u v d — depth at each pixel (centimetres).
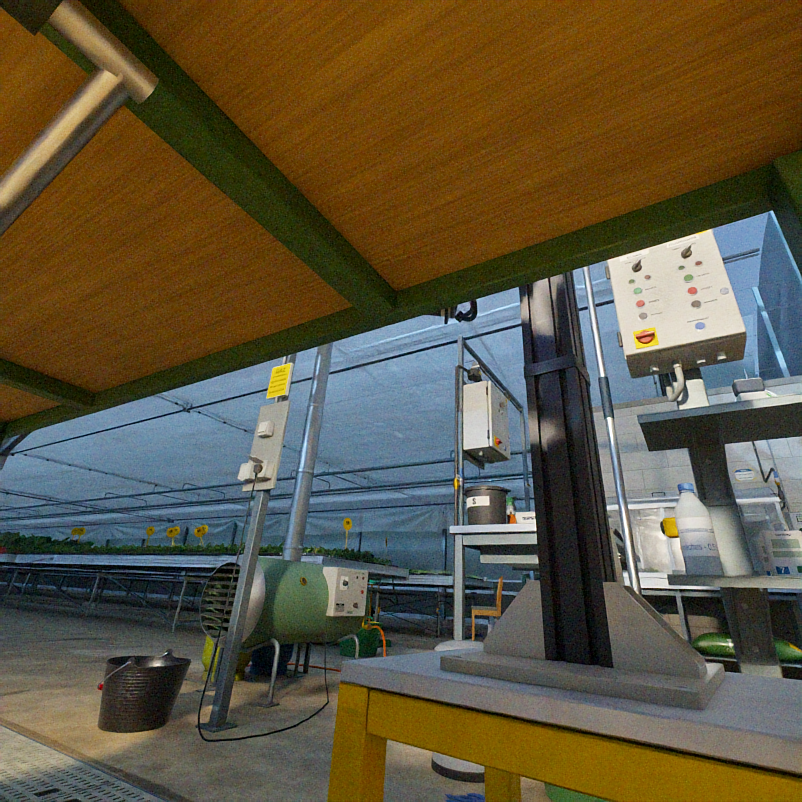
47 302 45.6
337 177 30.0
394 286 40.2
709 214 28.3
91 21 16.8
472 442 241.8
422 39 22.4
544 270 33.8
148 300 44.3
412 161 28.6
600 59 22.7
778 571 87.1
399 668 38.1
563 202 30.9
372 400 567.3
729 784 23.7
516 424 616.9
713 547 94.0
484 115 25.7
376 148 27.9
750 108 24.5
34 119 27.4
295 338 46.2
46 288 43.4
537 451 49.3
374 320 41.1
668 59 22.6
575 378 50.1
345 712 38.2
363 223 33.6
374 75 24.0
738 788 23.4
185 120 24.4
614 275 141.6
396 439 703.5
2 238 37.3
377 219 33.2
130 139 28.3
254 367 501.3
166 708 179.6
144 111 24.1
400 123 26.4
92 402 66.1
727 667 374.7
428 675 35.4
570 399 49.4
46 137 19.1
